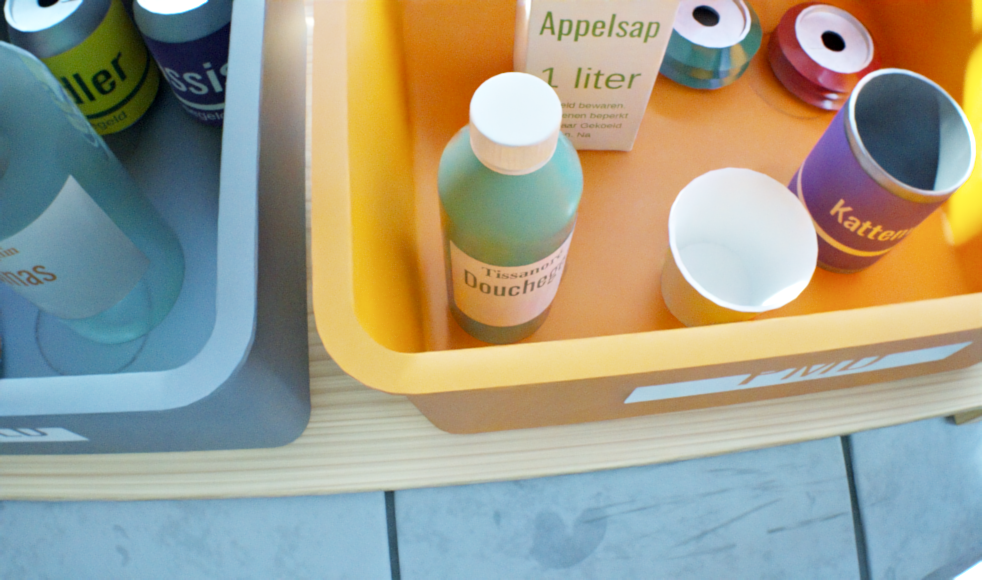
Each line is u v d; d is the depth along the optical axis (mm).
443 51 503
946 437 505
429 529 485
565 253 350
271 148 339
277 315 331
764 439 421
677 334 234
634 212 464
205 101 441
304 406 396
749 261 445
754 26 471
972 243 440
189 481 409
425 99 490
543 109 267
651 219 462
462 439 420
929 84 376
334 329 234
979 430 506
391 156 374
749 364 292
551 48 382
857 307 444
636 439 421
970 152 362
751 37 468
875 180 361
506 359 231
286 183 383
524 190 286
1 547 469
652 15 357
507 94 269
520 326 405
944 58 448
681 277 387
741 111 490
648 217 463
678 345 233
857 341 234
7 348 428
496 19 513
